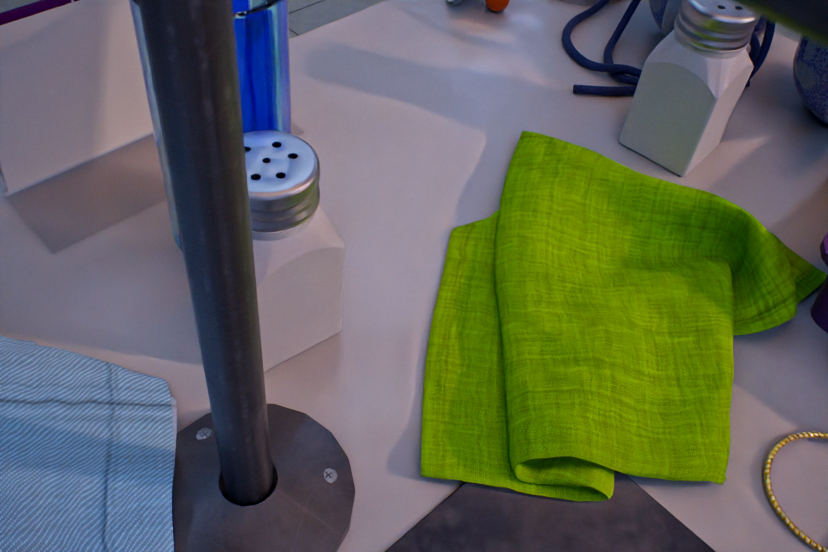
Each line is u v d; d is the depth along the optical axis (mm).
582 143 485
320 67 516
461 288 397
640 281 395
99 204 418
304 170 304
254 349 239
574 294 386
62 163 423
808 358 387
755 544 321
